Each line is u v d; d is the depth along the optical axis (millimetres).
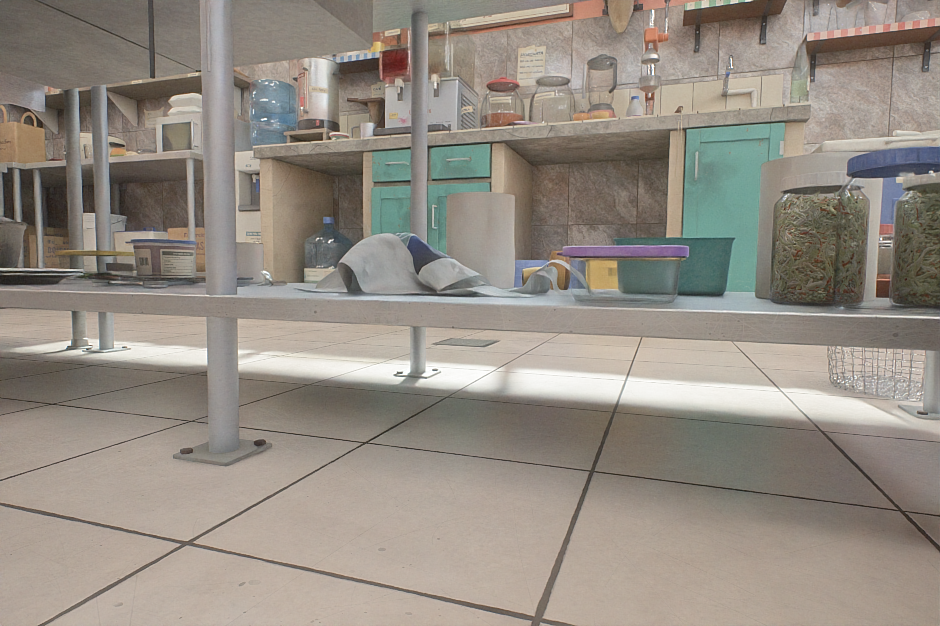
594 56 2938
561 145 2579
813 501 637
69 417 960
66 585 453
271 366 1488
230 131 748
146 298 788
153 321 2729
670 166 2303
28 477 684
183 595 440
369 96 3383
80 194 1762
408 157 2663
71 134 1735
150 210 4005
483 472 716
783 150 2138
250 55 1257
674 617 418
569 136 2409
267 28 1116
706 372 1471
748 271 2210
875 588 462
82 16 1076
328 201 3448
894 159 517
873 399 1171
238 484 667
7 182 4097
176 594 441
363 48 1209
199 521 569
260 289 986
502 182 2541
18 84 1629
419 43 1324
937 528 574
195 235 3161
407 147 2656
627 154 2759
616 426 939
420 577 469
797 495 654
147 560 492
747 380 1365
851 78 2572
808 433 912
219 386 757
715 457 786
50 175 3752
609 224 2961
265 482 674
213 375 757
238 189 3285
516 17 3041
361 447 812
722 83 2732
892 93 2524
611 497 641
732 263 2227
